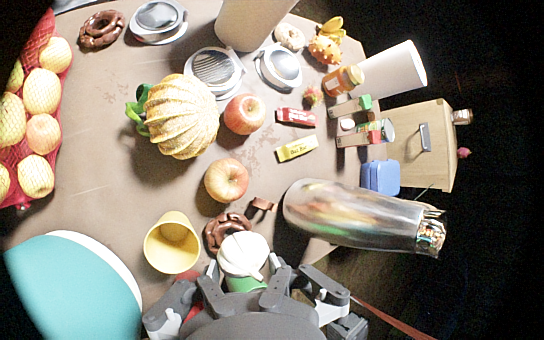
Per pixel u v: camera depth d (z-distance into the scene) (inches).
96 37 6.76
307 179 14.34
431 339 28.92
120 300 6.20
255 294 4.18
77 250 5.89
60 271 3.96
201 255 11.86
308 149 15.43
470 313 189.46
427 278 174.15
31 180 4.50
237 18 9.30
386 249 7.58
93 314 3.93
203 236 11.96
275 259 6.47
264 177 14.24
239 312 3.42
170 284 10.65
